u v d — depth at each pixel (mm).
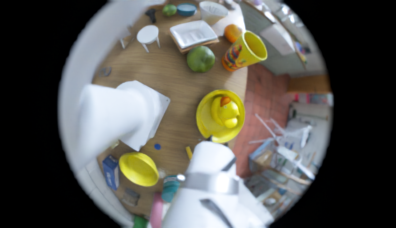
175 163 252
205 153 107
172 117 238
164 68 223
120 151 216
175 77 230
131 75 207
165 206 188
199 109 203
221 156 103
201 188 60
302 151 864
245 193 937
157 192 245
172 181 220
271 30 435
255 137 1404
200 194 54
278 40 502
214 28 233
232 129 239
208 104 243
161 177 248
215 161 95
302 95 1681
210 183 63
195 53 166
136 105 123
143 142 158
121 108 82
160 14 191
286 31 419
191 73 236
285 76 1512
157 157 240
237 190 60
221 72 250
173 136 243
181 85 235
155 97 182
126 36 151
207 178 69
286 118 1626
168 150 244
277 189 726
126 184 224
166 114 235
